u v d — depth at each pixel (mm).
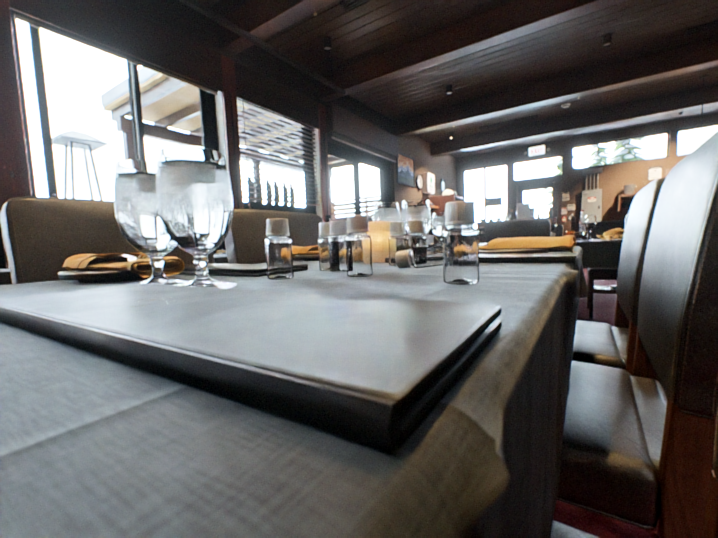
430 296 289
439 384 99
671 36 3992
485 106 5485
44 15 2313
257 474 71
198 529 57
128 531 58
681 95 5568
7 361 154
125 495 66
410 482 68
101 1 2581
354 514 59
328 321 153
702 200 424
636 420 591
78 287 487
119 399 110
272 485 67
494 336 164
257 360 104
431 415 92
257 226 1192
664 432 470
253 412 98
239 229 1135
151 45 2880
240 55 3609
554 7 3090
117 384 122
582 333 1107
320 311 176
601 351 936
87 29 2512
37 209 757
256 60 3783
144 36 2833
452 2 3280
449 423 89
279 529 57
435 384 99
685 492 447
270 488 67
